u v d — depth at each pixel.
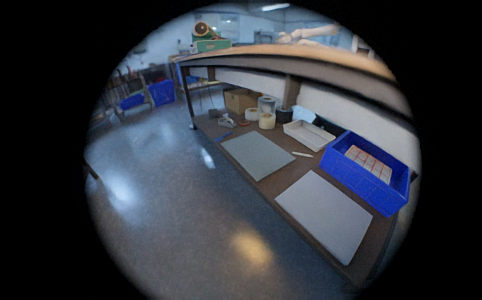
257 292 0.469
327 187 0.666
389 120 0.202
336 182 0.711
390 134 0.211
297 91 0.370
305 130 1.103
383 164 0.666
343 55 0.147
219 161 1.072
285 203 0.606
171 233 0.650
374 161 0.685
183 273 0.510
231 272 0.533
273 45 0.232
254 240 0.647
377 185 0.520
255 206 0.791
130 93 3.180
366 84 0.162
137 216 0.700
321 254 0.468
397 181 0.628
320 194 0.636
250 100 1.301
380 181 0.499
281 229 0.688
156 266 0.513
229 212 0.761
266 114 1.132
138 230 0.636
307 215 0.559
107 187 0.843
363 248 0.441
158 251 0.570
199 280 0.495
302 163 0.824
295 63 0.245
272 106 1.240
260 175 0.729
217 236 0.658
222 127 1.149
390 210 0.493
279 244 0.630
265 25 4.258
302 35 0.954
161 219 0.705
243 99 1.242
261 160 0.815
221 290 0.471
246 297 0.453
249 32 4.181
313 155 0.881
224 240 0.644
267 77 0.422
